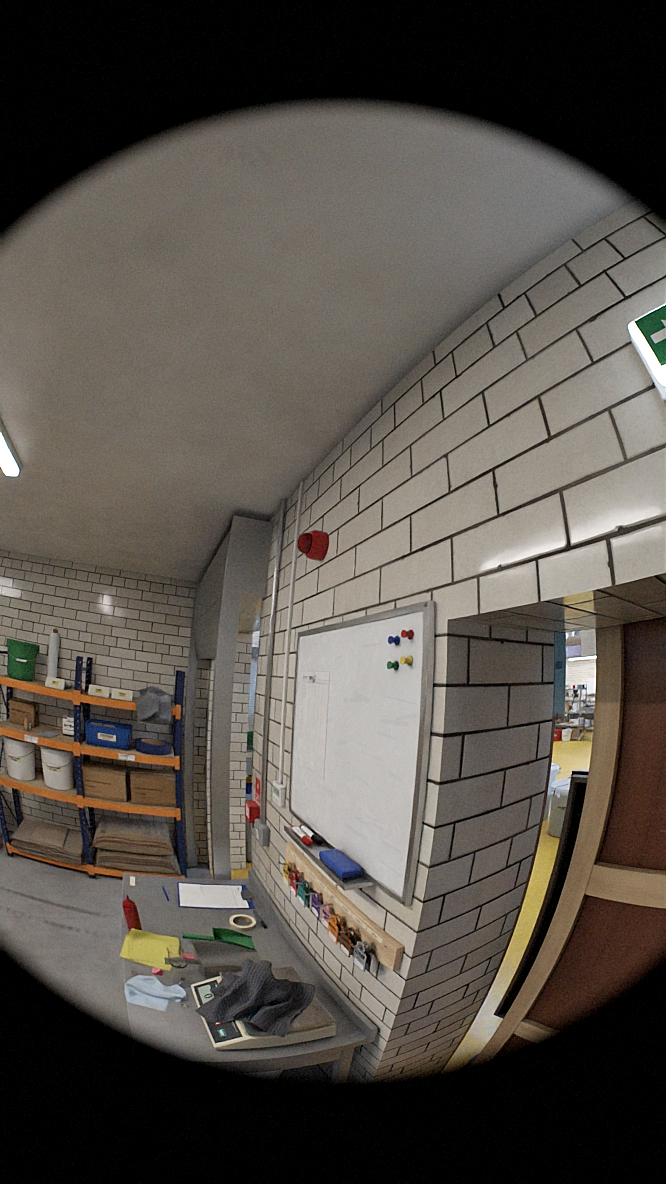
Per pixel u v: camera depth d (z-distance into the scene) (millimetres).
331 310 704
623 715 649
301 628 1315
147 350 784
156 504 1768
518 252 460
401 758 696
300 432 1205
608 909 469
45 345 651
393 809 683
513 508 558
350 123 212
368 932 627
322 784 975
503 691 709
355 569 1019
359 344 810
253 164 302
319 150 280
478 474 639
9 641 2174
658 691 580
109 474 1440
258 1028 401
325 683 1049
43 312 533
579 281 392
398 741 715
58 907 1335
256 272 585
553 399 484
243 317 717
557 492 480
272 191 376
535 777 723
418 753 649
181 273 557
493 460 606
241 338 787
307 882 902
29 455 1188
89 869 1969
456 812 613
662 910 333
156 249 472
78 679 2341
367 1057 416
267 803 1416
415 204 399
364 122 208
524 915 1901
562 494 471
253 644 12615
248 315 712
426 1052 429
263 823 1396
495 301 597
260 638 1786
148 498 1697
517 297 538
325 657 1076
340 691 965
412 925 547
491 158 244
